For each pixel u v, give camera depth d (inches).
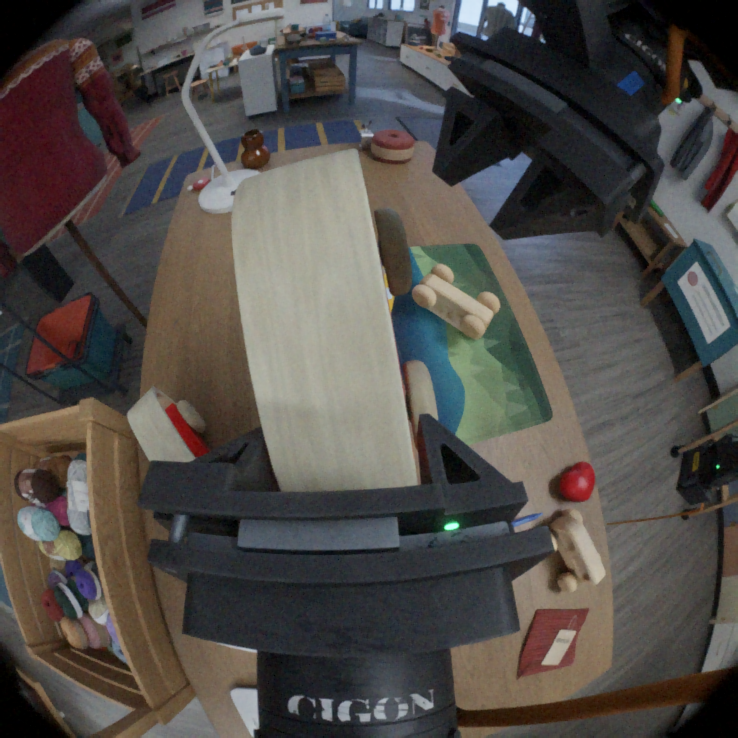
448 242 23.99
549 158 3.22
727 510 35.53
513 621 2.09
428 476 4.48
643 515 42.50
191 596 2.32
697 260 39.53
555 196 3.48
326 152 29.20
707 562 34.79
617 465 46.74
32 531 14.94
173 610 12.85
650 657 26.86
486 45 2.84
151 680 11.40
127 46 144.65
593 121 2.55
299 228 4.00
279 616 2.26
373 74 122.50
